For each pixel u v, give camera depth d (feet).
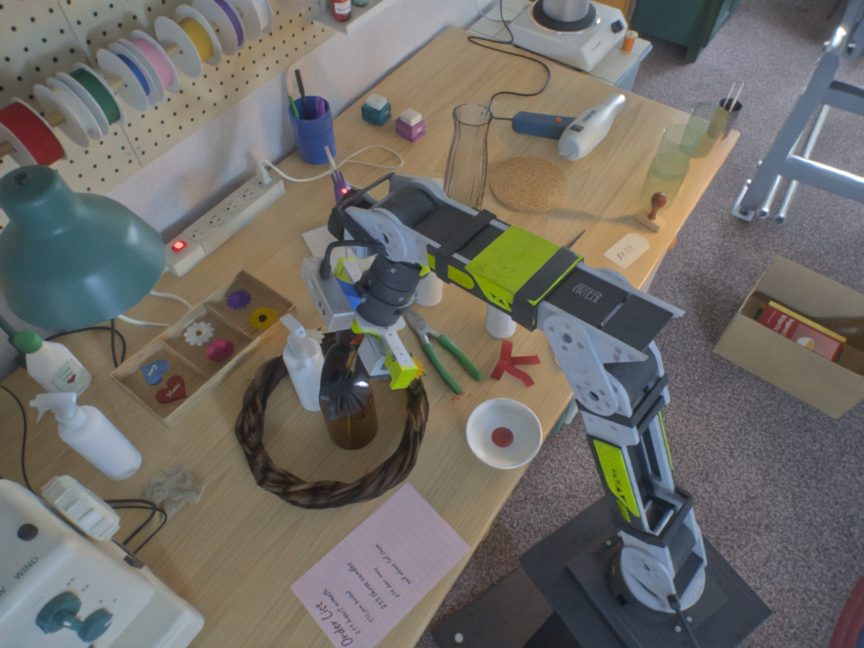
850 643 4.721
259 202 3.734
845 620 4.811
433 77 4.616
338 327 2.068
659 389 1.745
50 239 1.743
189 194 3.635
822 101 6.130
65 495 1.874
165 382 3.096
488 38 5.157
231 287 3.414
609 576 2.503
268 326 3.269
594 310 1.592
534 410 3.038
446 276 1.815
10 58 2.446
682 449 5.620
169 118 3.179
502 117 4.352
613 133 4.260
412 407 2.953
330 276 2.137
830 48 5.665
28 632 1.757
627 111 4.400
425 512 2.743
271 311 3.316
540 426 2.899
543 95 4.501
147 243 1.942
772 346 5.693
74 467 2.854
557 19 4.847
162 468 2.853
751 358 5.952
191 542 2.664
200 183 3.666
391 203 1.901
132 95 2.638
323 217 3.780
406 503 2.765
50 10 2.483
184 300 3.371
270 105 3.841
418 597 2.543
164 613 2.247
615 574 2.420
